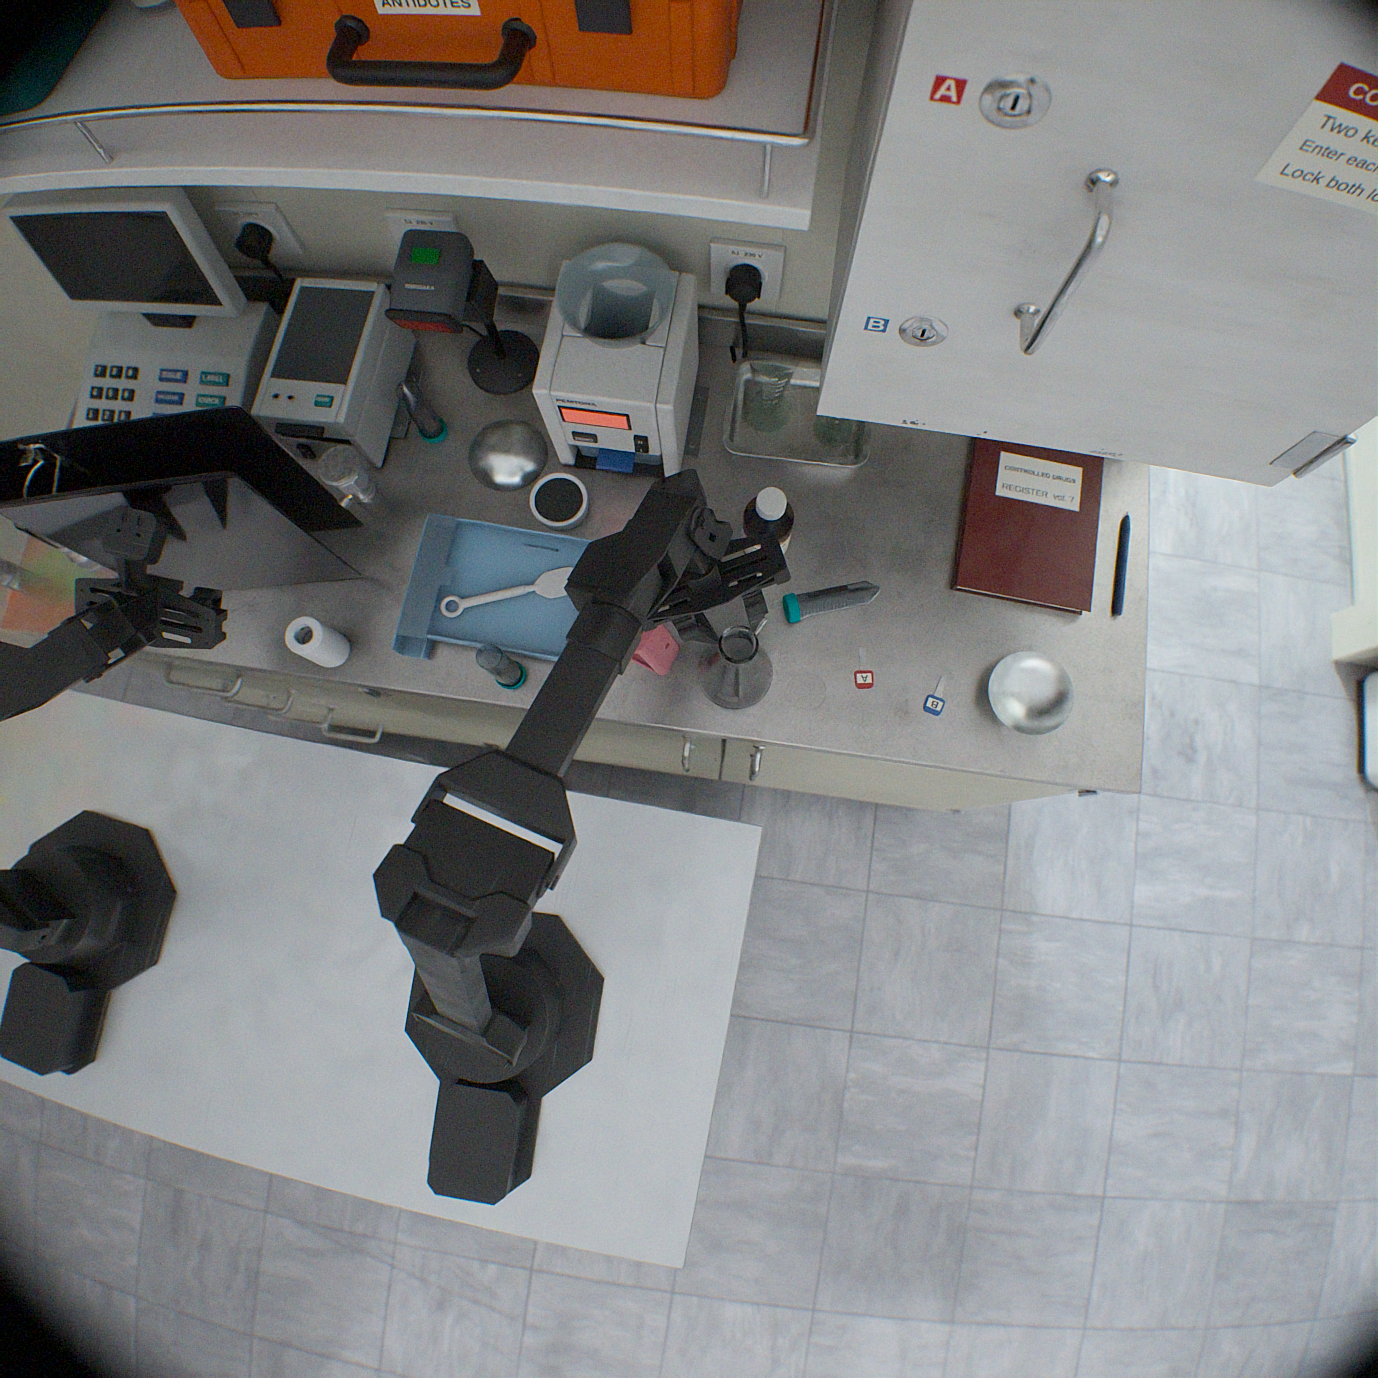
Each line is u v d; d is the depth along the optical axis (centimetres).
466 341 104.9
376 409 96.7
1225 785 186.1
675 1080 85.1
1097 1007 175.7
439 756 185.6
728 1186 167.5
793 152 48.9
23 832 89.3
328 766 91.5
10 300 112.5
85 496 69.6
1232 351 53.4
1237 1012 175.4
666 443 91.6
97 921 80.9
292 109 44.0
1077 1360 159.5
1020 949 178.2
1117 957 177.9
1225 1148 169.1
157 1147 166.4
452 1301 161.4
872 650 97.0
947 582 98.8
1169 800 185.3
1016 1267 164.1
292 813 90.3
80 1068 83.1
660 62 46.9
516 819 53.9
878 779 127.9
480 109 43.6
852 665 96.6
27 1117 166.5
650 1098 84.7
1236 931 179.2
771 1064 172.8
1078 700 96.0
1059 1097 171.7
